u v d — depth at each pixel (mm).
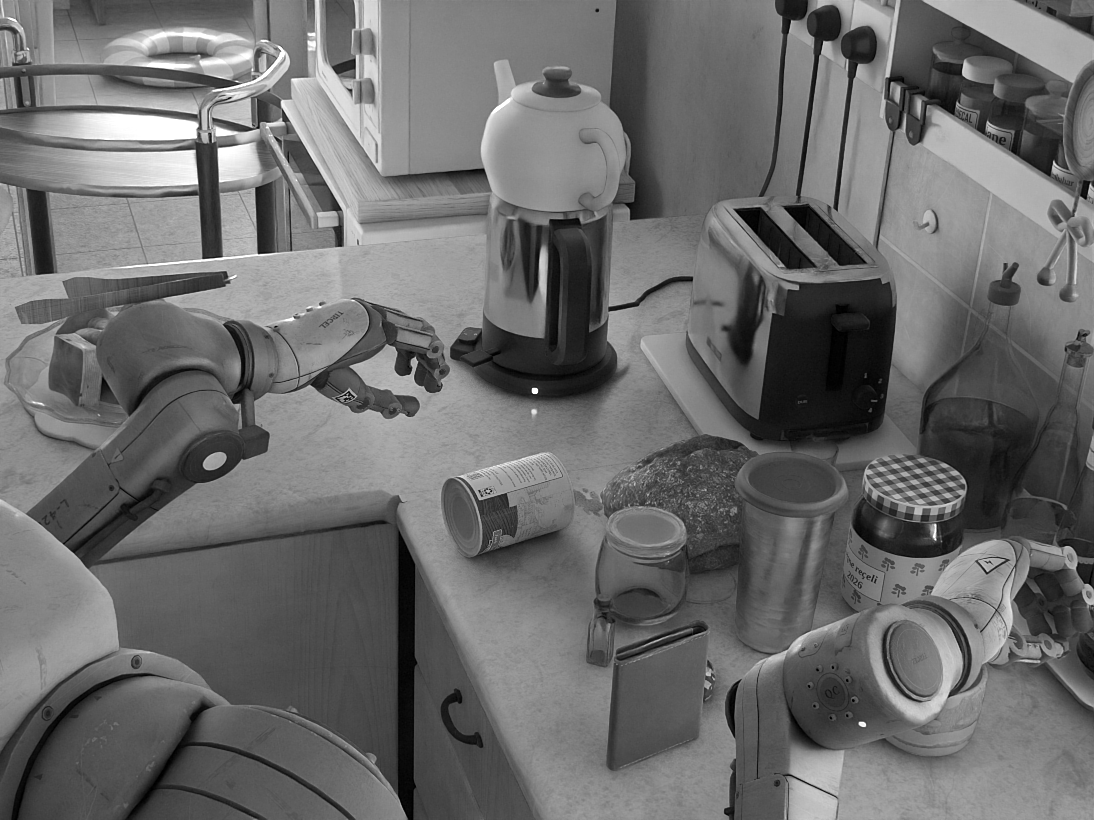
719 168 2341
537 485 1556
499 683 1406
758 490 1399
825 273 1693
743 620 1457
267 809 645
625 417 1811
